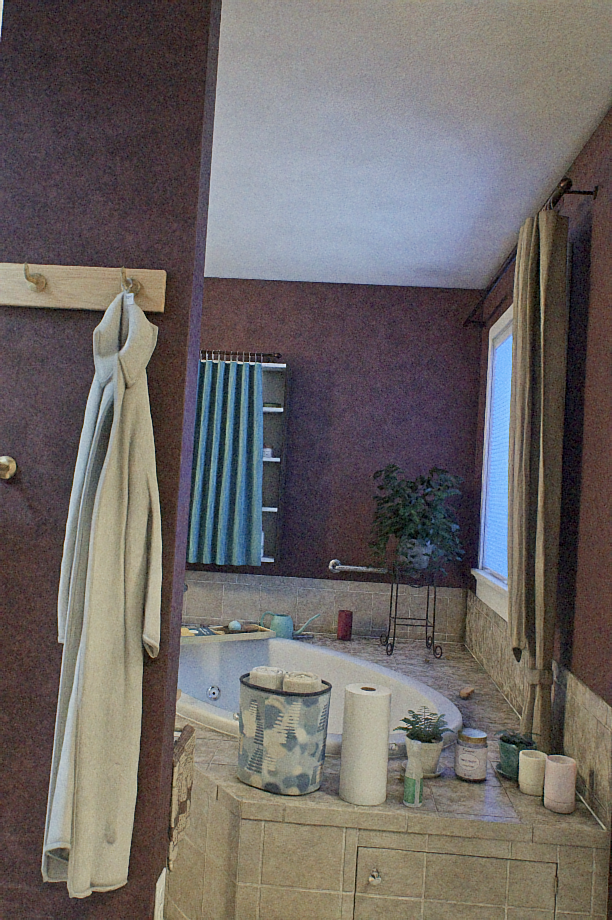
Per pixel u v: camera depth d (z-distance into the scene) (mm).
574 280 2527
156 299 1607
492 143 2524
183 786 1881
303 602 4279
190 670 3834
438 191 2951
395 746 2216
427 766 2206
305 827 1961
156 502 1552
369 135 2519
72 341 1632
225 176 2929
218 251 3892
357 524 4292
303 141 2592
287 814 1960
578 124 2363
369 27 1931
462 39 1958
